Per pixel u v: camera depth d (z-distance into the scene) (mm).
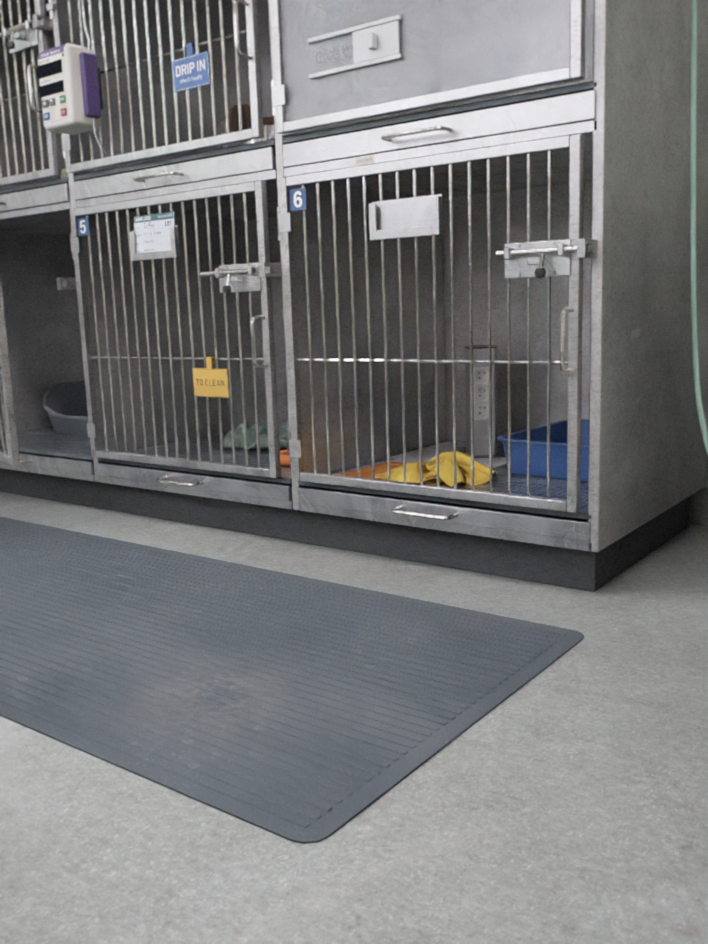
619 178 1642
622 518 1797
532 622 1634
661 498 1980
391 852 973
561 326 1605
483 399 2340
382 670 1442
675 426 2016
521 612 1697
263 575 1979
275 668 1466
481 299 2521
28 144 3143
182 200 2179
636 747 1178
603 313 1634
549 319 1672
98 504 2720
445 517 1854
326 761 1165
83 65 2204
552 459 2025
